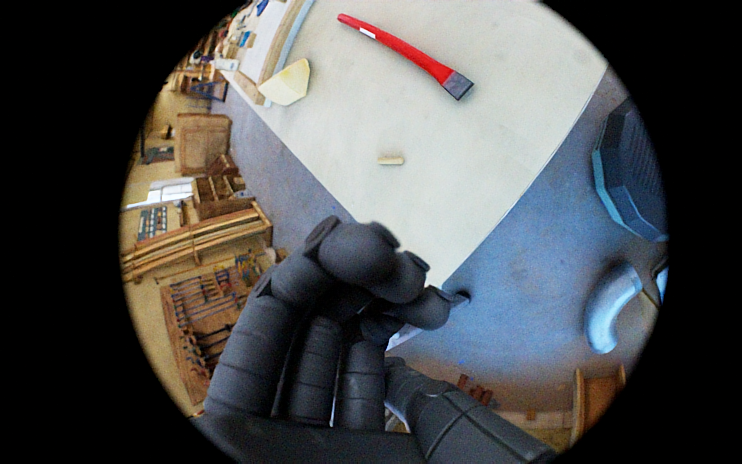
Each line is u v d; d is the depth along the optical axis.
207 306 1.579
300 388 0.055
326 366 0.066
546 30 0.109
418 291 0.063
